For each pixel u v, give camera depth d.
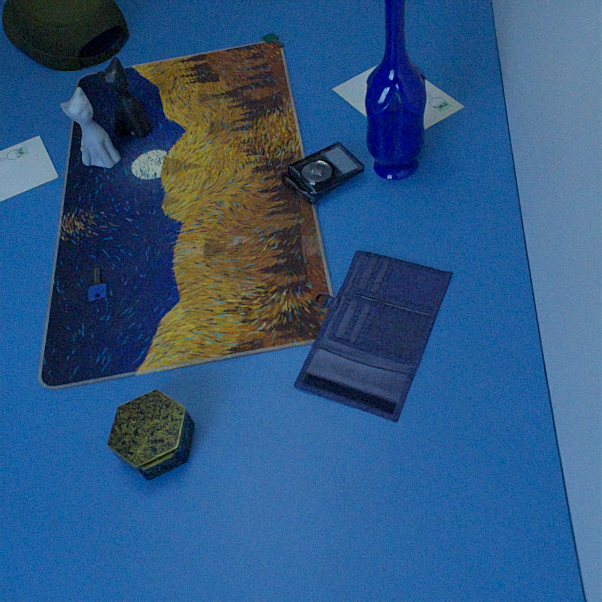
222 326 0.734
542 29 0.680
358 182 0.849
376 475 0.612
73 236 0.850
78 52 1.059
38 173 0.937
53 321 0.769
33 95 1.058
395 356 0.682
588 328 0.510
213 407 0.676
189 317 0.747
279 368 0.695
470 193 0.812
